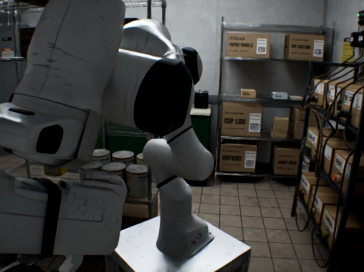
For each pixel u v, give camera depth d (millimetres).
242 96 3204
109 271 1070
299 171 2638
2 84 3869
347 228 1688
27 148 195
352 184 1553
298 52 3009
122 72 330
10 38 3686
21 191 245
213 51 3538
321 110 2104
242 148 3338
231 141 3477
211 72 3603
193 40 3538
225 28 3418
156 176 949
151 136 1693
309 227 2567
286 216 2767
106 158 2097
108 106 339
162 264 926
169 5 3472
